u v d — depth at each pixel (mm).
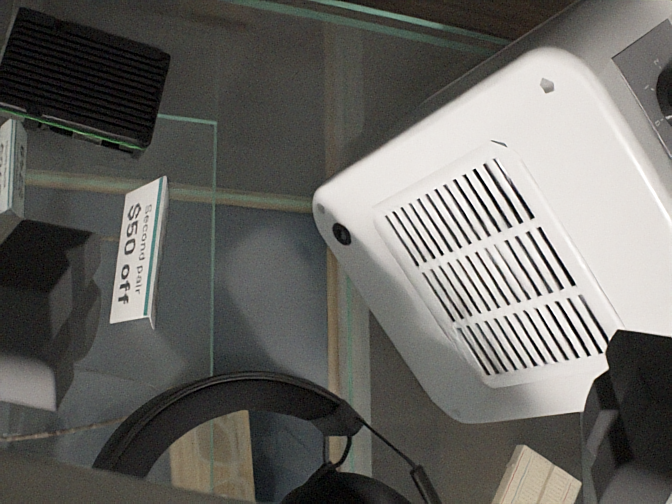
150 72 427
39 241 96
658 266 309
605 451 99
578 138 304
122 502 54
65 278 92
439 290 418
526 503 494
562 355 378
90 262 101
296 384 380
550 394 397
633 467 94
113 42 418
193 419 357
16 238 96
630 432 92
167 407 352
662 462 93
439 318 431
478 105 332
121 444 339
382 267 443
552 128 311
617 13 306
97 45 414
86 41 412
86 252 99
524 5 1893
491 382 427
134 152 429
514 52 342
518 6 1883
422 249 410
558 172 321
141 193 417
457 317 419
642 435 91
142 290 393
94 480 56
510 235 359
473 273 392
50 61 402
